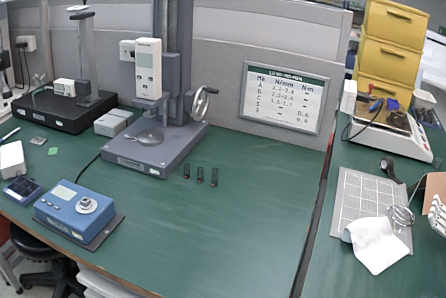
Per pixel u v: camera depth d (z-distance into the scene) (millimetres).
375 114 1058
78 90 1062
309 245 1465
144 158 893
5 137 998
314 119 1007
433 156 1042
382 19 1117
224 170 938
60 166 898
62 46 1238
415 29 1075
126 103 1257
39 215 684
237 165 963
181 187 862
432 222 628
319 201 1739
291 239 725
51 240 659
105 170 900
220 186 876
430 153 980
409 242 680
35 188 799
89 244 660
